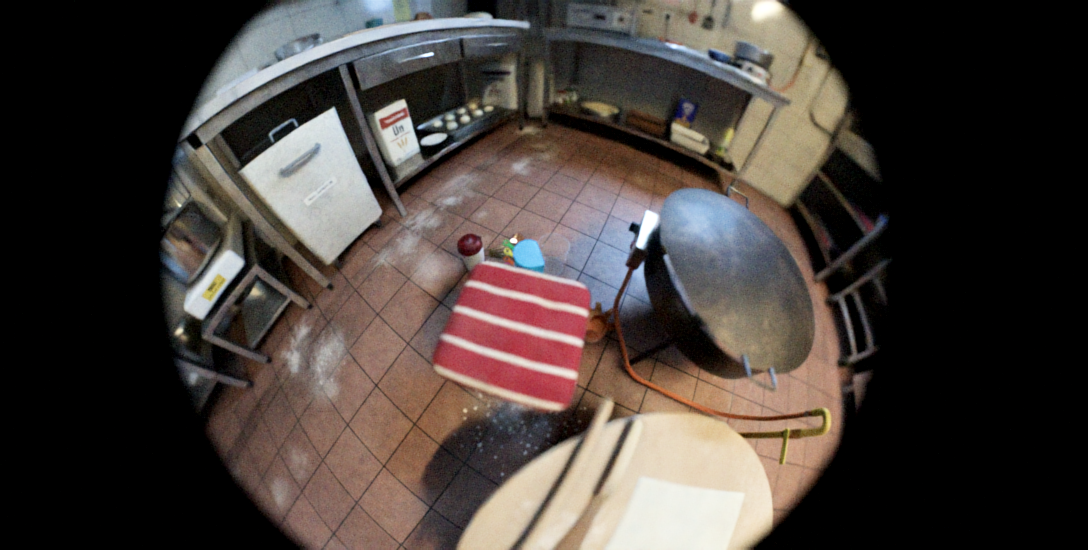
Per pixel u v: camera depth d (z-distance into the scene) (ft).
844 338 1.686
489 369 1.304
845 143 1.641
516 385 1.254
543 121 5.518
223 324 1.903
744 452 0.772
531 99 5.620
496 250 3.075
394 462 1.486
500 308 1.563
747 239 1.274
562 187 3.951
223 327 1.903
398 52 1.869
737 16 1.952
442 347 1.393
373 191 4.094
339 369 2.009
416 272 2.877
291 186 1.678
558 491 0.804
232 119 0.752
